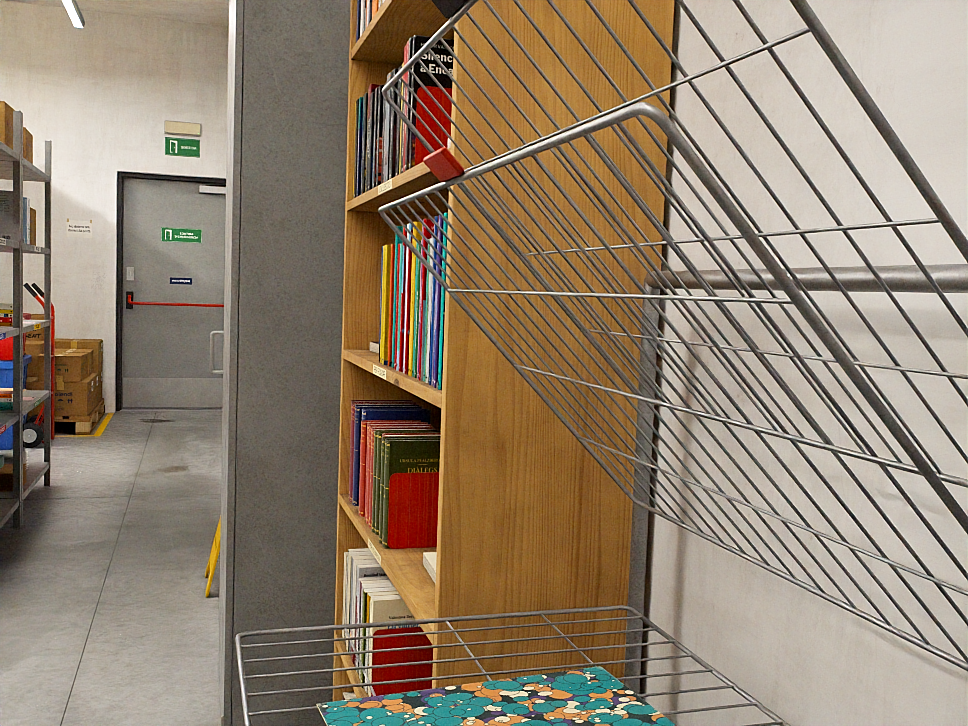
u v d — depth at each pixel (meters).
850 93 0.932
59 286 8.173
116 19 8.132
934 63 0.826
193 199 8.600
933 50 0.827
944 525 0.808
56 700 2.642
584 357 1.256
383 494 1.657
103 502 5.001
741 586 1.104
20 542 4.193
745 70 1.111
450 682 1.238
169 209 8.546
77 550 4.103
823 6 0.974
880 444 0.884
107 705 2.623
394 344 1.587
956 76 0.802
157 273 8.561
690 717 1.213
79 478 5.577
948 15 0.811
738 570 1.111
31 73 7.972
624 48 0.590
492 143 1.195
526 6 1.193
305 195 2.182
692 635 1.211
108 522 4.594
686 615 1.226
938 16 0.822
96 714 2.566
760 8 1.083
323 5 2.159
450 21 0.751
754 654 1.077
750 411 1.092
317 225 2.196
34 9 7.939
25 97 7.974
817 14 0.983
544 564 1.264
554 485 1.259
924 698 0.827
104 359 8.329
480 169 0.664
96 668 2.869
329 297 2.218
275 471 2.214
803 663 0.991
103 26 8.106
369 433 1.797
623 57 1.238
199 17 8.155
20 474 4.413
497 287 1.212
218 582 3.736
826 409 0.960
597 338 1.260
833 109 0.956
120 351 8.491
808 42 0.997
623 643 1.309
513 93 1.197
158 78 8.270
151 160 8.309
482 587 1.240
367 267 2.043
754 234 0.440
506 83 1.194
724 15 1.157
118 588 3.619
